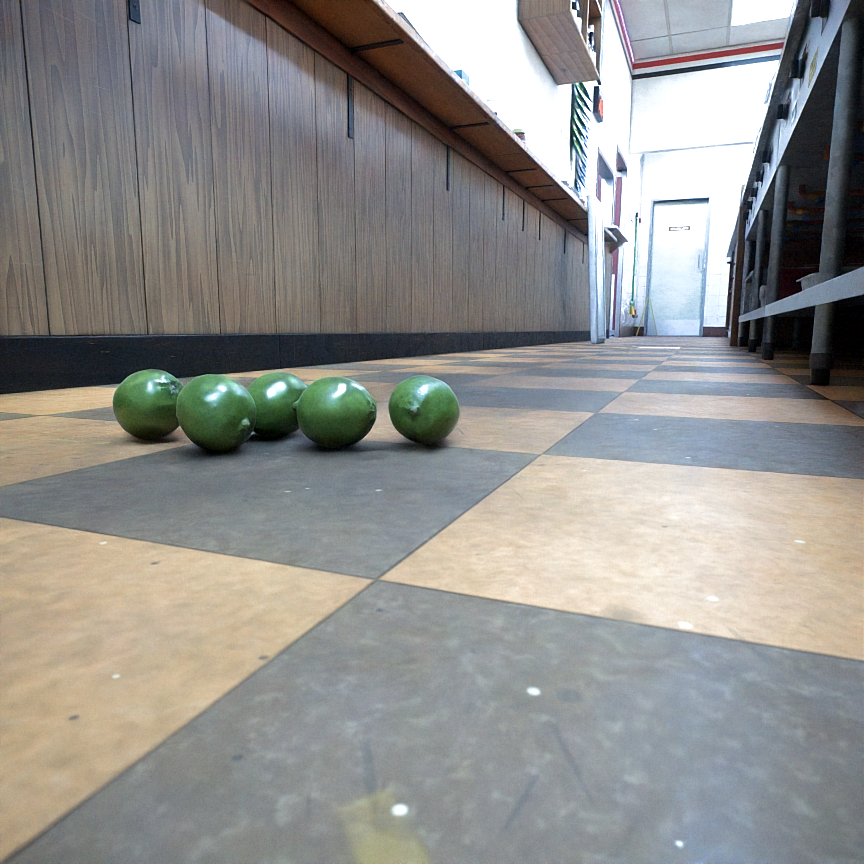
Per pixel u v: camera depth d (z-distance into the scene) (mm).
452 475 473
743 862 130
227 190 1480
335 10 1679
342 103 1906
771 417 793
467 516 370
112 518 363
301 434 652
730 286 6658
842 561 300
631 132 8134
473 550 313
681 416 799
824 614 244
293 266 1734
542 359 2287
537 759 161
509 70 3419
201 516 367
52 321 1105
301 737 169
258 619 238
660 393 1086
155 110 1277
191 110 1364
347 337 2003
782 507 391
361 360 2095
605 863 130
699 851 133
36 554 305
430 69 2059
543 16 3448
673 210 9783
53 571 284
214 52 1415
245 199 1539
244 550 312
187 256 1380
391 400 573
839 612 246
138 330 1273
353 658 210
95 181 1164
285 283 1706
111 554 305
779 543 325
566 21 3503
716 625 235
